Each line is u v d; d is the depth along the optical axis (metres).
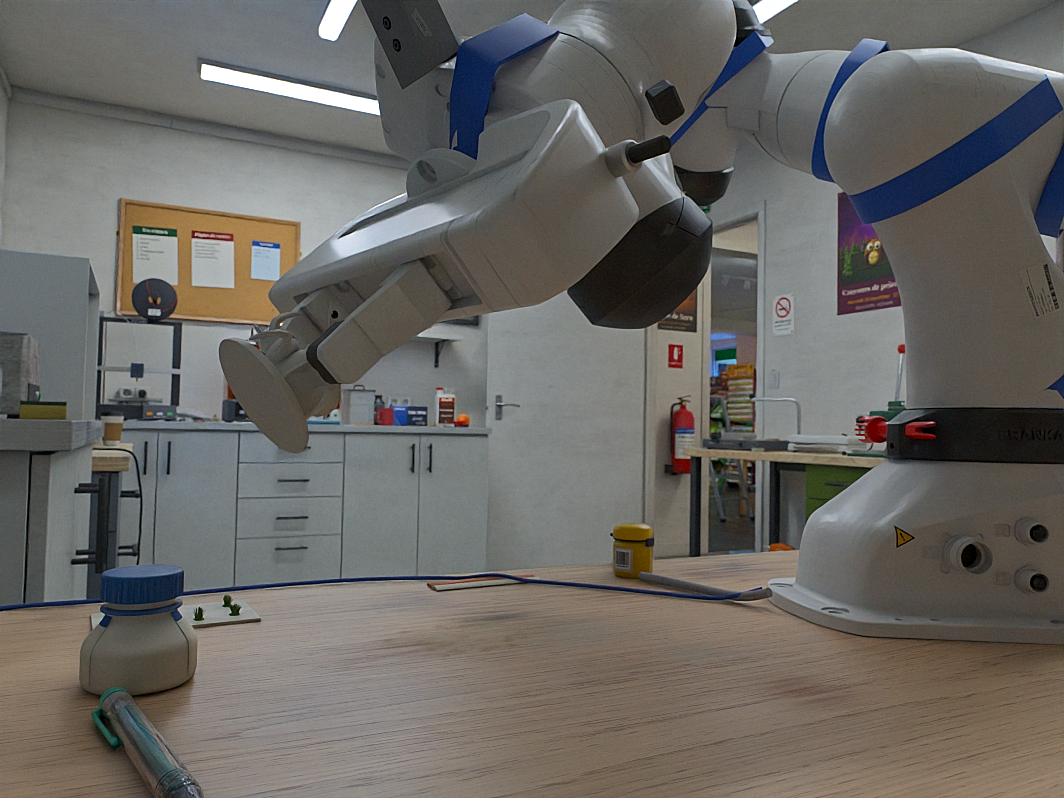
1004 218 0.500
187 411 3.932
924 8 2.940
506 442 4.719
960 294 0.520
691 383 5.631
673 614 0.516
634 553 0.637
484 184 0.281
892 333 3.455
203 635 0.442
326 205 4.474
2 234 3.764
